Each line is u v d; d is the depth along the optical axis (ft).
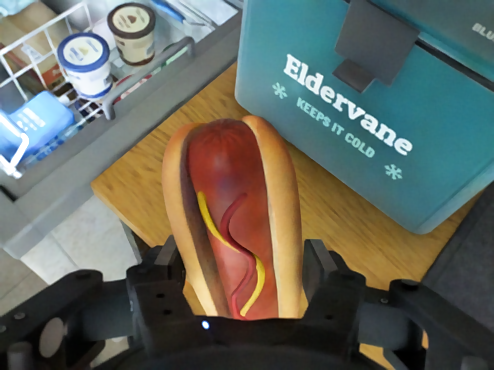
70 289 0.404
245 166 0.391
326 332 0.296
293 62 1.412
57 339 0.364
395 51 1.104
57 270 2.093
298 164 1.705
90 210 1.999
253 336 0.340
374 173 1.504
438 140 1.218
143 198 1.578
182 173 0.410
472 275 1.529
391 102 1.243
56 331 0.362
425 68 1.095
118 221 2.308
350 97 1.341
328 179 1.684
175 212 0.432
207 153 0.390
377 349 1.392
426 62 1.082
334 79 1.337
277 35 1.380
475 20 1.050
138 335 0.377
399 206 1.530
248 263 0.500
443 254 1.558
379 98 1.264
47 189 1.763
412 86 1.158
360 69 1.212
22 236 1.676
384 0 1.060
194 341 0.280
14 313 0.357
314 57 1.333
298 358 0.166
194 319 0.310
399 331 0.426
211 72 2.140
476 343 0.334
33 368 0.317
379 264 1.532
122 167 1.632
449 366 0.348
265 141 0.397
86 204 1.941
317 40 1.279
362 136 1.421
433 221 1.478
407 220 1.551
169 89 2.066
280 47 1.407
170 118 1.760
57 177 1.793
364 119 1.363
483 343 0.334
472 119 1.100
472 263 1.551
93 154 1.860
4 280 4.270
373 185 1.552
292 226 0.472
